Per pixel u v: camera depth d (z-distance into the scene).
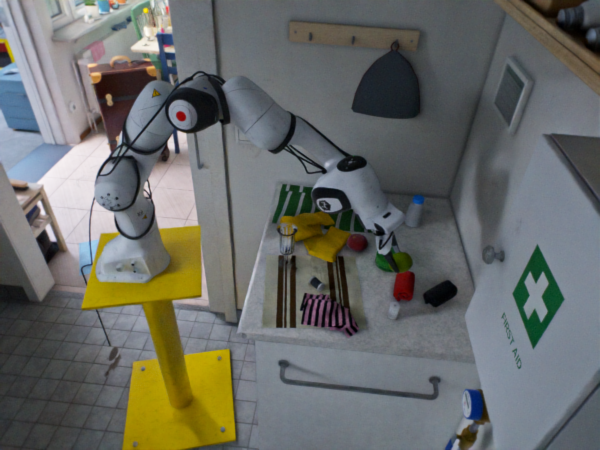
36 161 3.395
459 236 1.512
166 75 3.216
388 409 1.323
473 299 0.899
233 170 1.711
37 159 3.418
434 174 1.641
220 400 1.933
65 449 1.752
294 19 1.348
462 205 1.524
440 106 1.477
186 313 2.316
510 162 1.152
